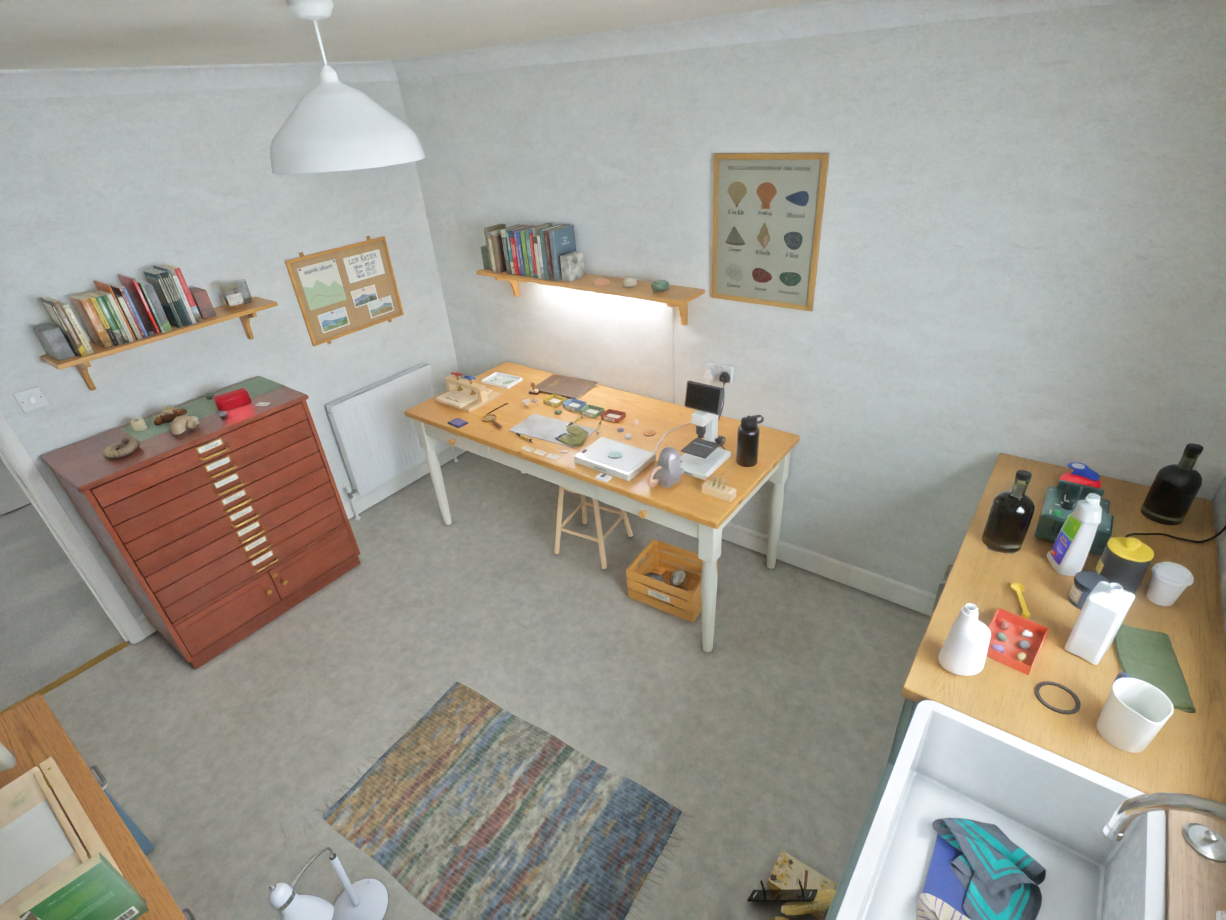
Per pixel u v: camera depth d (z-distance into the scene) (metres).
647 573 3.090
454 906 1.946
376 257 3.491
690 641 2.805
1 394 2.407
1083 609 1.462
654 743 2.384
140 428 2.656
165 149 2.610
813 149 2.257
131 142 2.515
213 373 2.991
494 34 2.215
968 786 1.456
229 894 2.023
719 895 1.927
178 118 2.617
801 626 2.838
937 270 2.194
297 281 3.179
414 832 2.150
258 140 2.877
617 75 2.578
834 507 2.900
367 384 3.677
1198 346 1.866
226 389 3.007
